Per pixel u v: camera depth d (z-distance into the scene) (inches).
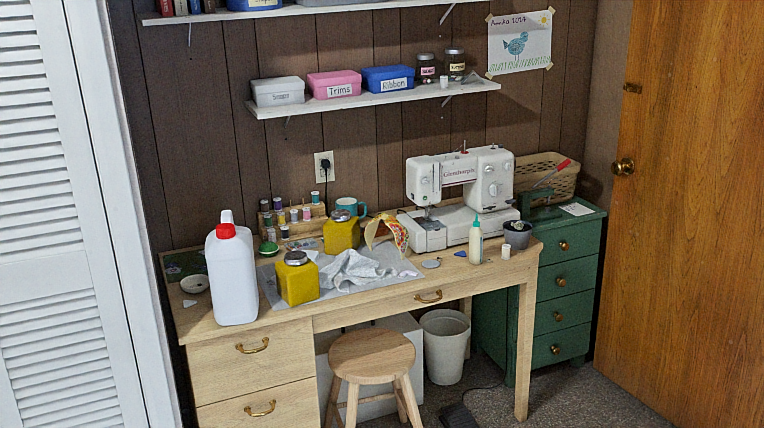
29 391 66.01
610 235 101.68
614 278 102.83
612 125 105.17
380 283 80.53
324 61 90.14
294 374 78.96
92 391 68.89
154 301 66.16
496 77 101.18
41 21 55.16
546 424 99.83
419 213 91.63
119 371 68.61
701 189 85.83
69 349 66.12
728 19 77.81
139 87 82.37
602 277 114.02
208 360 73.94
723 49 79.14
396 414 102.83
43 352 65.40
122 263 63.17
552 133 108.84
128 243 62.59
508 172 89.32
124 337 67.53
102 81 56.86
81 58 55.80
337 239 86.58
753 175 79.13
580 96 108.40
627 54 91.71
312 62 89.56
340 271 81.10
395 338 90.39
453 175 87.09
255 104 86.02
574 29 103.50
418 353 101.02
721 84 80.31
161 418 70.41
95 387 68.42
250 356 75.81
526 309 92.80
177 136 86.19
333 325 79.55
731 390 88.22
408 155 100.09
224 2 82.70
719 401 90.29
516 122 105.41
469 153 89.02
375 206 100.98
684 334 93.15
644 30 88.43
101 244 63.40
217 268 69.78
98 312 65.82
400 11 91.79
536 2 99.32
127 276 63.75
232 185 91.28
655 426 98.78
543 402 104.45
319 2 80.11
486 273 83.95
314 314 76.43
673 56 85.36
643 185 94.03
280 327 75.98
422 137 99.93
